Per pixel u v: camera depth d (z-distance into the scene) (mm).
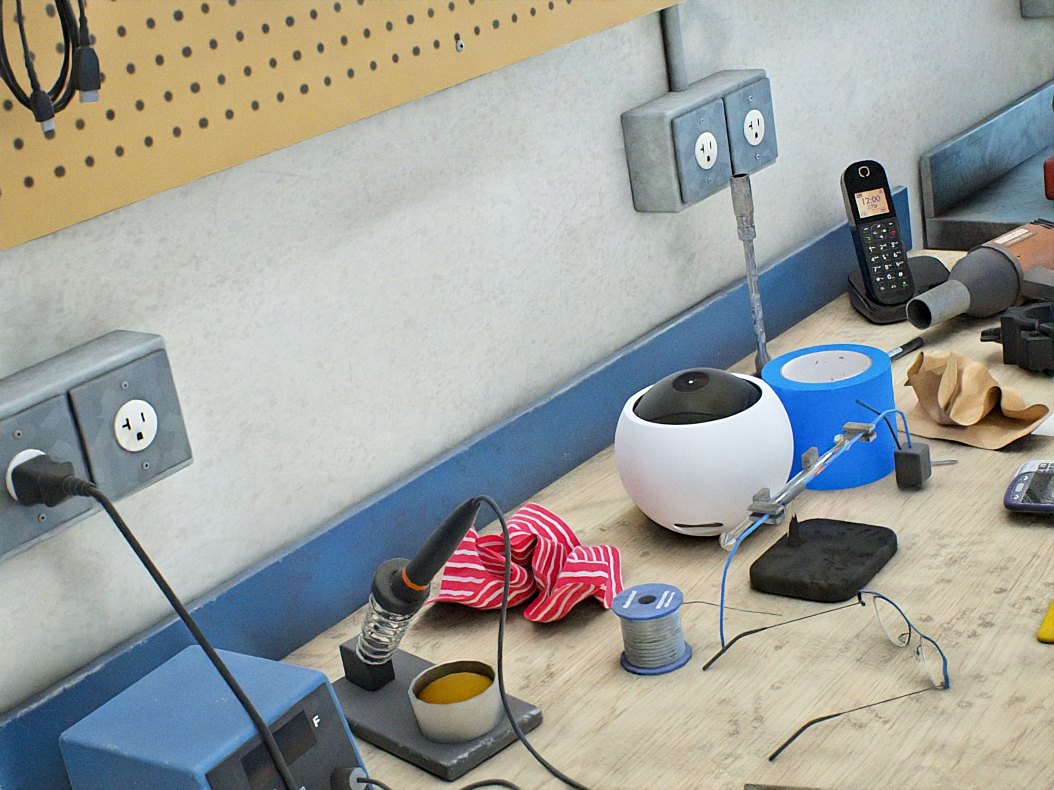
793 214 1927
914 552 1358
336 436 1417
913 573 1326
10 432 1107
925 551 1356
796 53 1898
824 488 1493
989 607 1257
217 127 1241
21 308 1176
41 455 1118
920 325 1781
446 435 1520
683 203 1667
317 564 1384
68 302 1204
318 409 1398
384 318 1446
